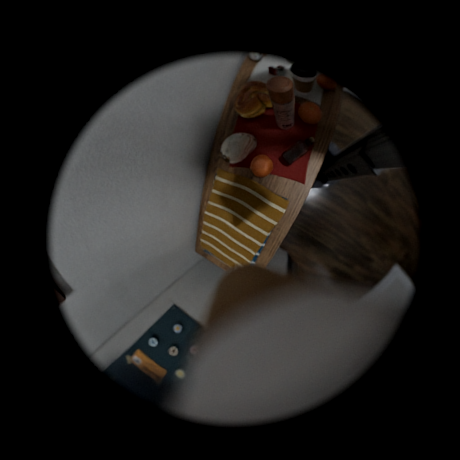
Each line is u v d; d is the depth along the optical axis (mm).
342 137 521
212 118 267
